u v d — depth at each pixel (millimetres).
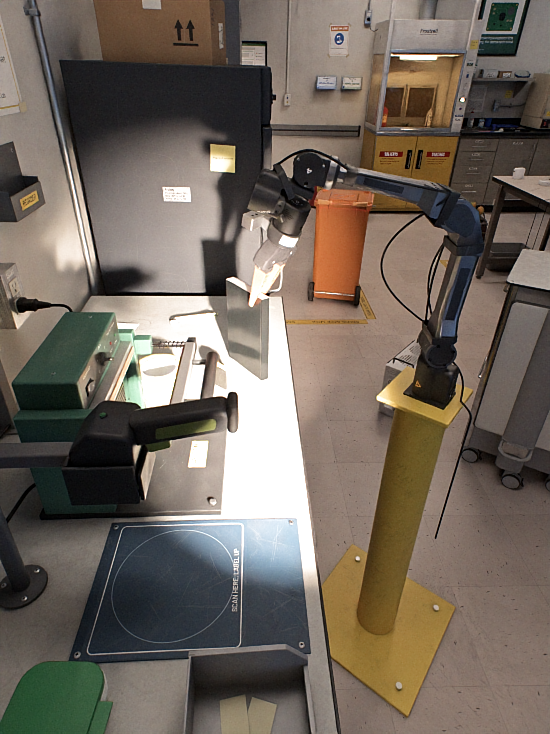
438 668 1451
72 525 767
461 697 1390
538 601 1641
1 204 976
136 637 620
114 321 845
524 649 1507
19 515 783
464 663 1466
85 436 501
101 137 1331
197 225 1470
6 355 1021
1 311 955
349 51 5539
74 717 493
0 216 988
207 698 561
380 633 1510
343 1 5301
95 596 665
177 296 1524
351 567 1712
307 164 814
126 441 505
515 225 5540
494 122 5984
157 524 768
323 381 2736
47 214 1230
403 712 1343
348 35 5460
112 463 519
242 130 1336
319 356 2972
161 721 546
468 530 1877
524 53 5641
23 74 1122
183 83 1272
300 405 2537
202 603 659
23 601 655
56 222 1284
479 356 3013
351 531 1858
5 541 615
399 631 1527
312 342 3122
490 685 1418
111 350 826
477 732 1322
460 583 1686
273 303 1495
